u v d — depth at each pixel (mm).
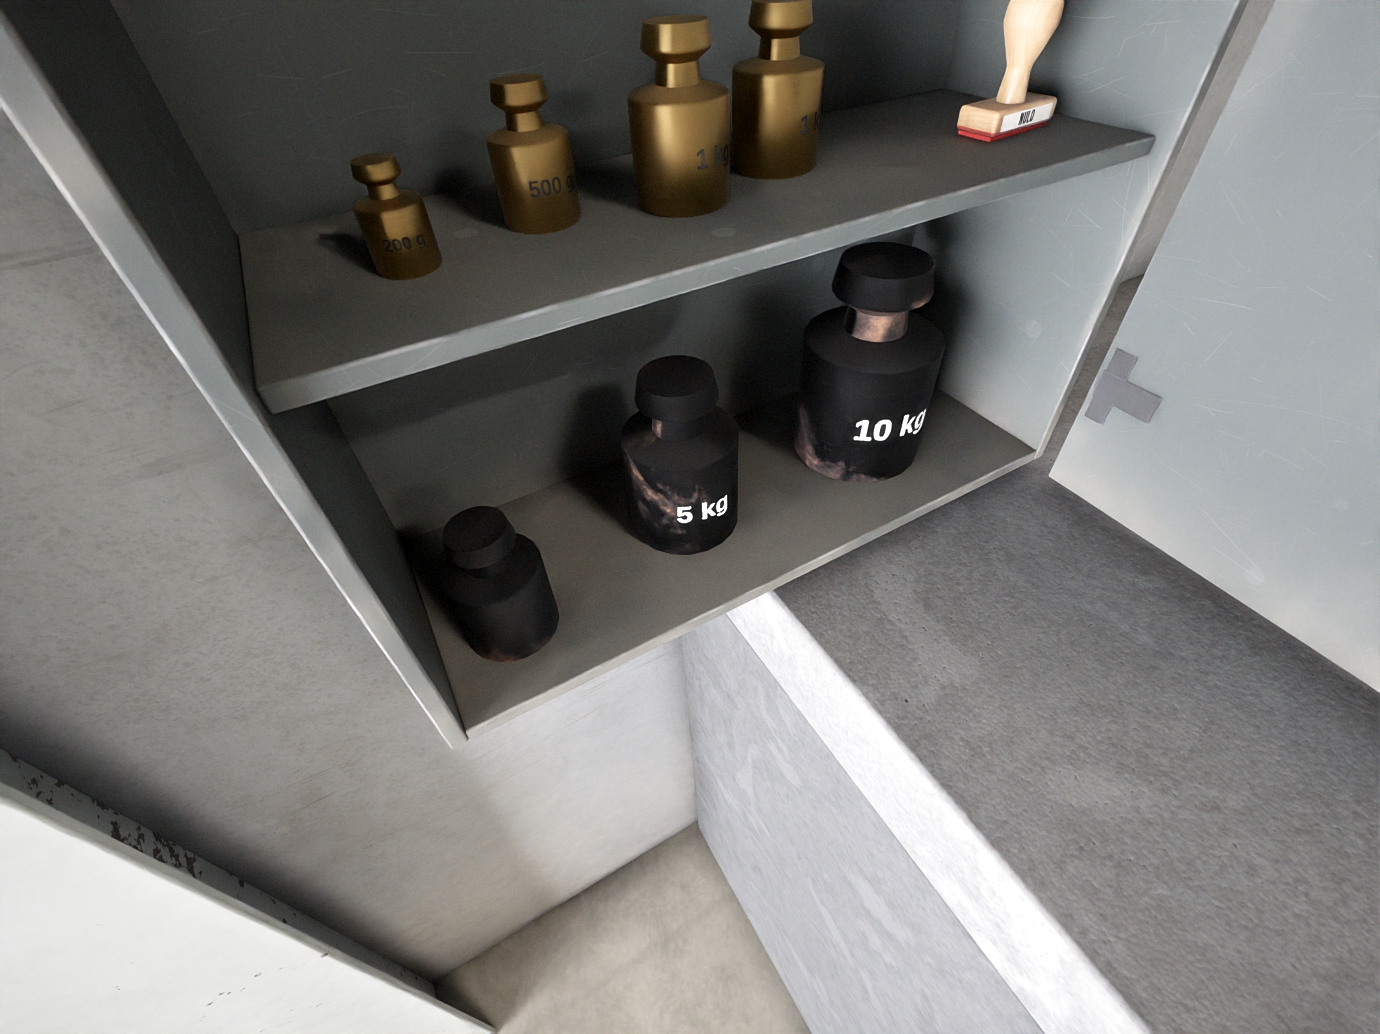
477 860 935
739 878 1101
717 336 552
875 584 496
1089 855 353
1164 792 375
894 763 415
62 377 349
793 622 476
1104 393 480
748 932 1166
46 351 338
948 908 431
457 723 387
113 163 178
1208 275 394
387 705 637
